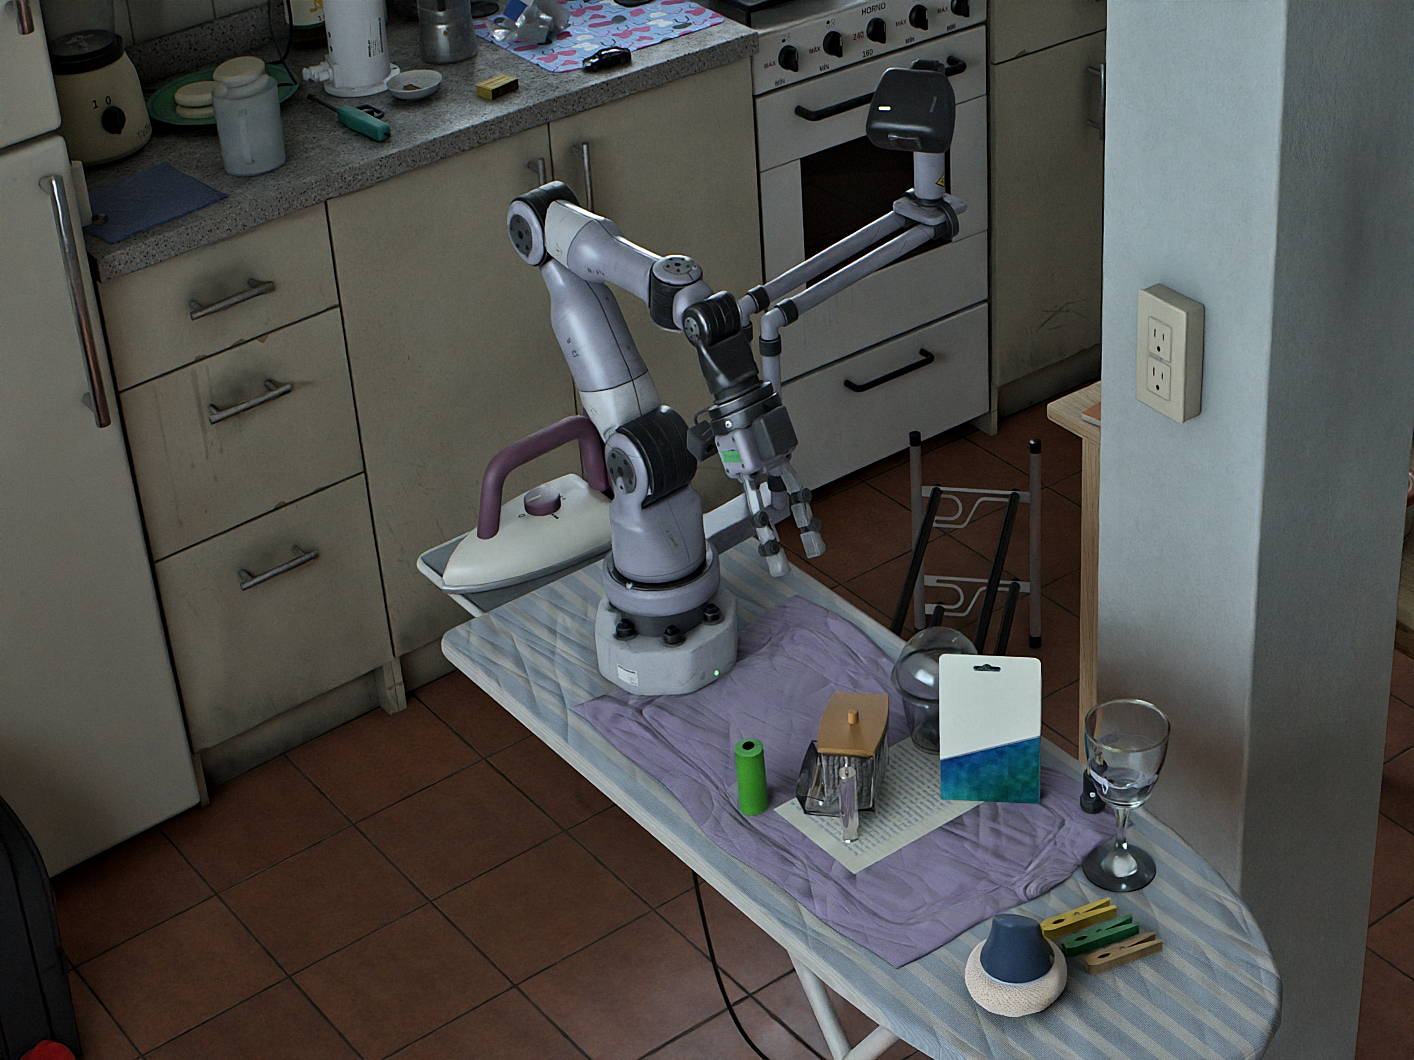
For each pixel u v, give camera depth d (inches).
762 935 142.12
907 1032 82.26
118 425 132.91
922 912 86.37
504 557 102.98
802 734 94.25
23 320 125.85
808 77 157.98
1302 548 102.40
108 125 135.79
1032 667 87.66
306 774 153.61
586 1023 136.39
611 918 143.15
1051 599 168.90
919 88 93.75
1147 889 87.51
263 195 133.48
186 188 134.37
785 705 95.68
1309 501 101.27
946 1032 81.85
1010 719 88.98
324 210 137.35
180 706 146.50
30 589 133.45
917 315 174.53
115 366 132.43
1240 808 108.06
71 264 124.02
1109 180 97.93
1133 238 98.27
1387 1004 138.25
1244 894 111.03
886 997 83.11
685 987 138.70
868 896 87.01
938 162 97.47
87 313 126.04
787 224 162.45
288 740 155.29
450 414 150.18
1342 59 90.23
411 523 151.85
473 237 145.38
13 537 131.24
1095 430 124.20
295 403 141.93
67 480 132.09
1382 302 98.65
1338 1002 121.18
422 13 146.81
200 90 141.33
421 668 160.34
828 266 97.70
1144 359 98.98
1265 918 113.14
